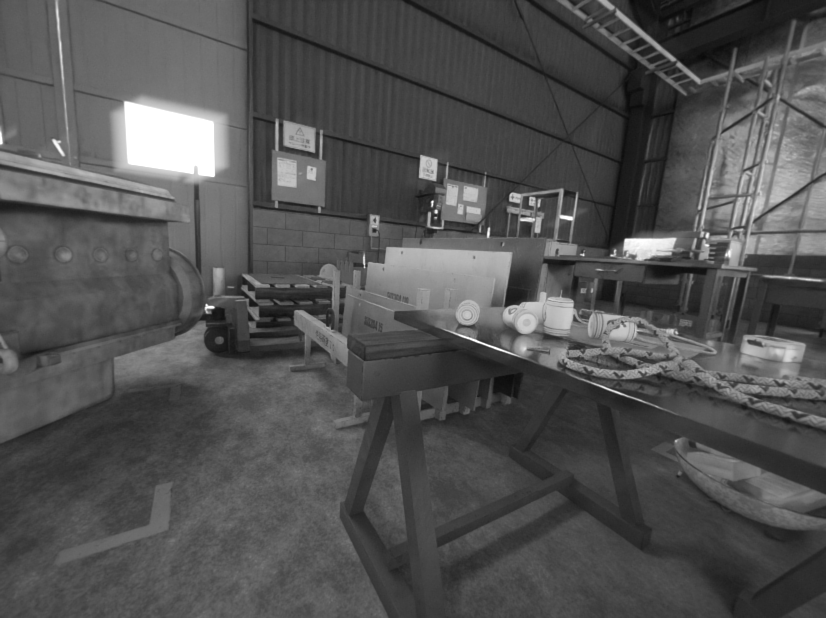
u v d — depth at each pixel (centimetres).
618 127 747.3
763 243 598.4
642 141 753.4
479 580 84.5
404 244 274.0
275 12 375.3
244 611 73.8
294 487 112.6
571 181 697.1
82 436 132.8
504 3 533.6
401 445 68.7
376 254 477.9
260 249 397.5
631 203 775.5
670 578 88.5
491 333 70.0
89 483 108.2
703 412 37.5
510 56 552.9
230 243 398.7
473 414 173.5
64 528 91.3
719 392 42.8
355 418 155.2
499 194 598.2
